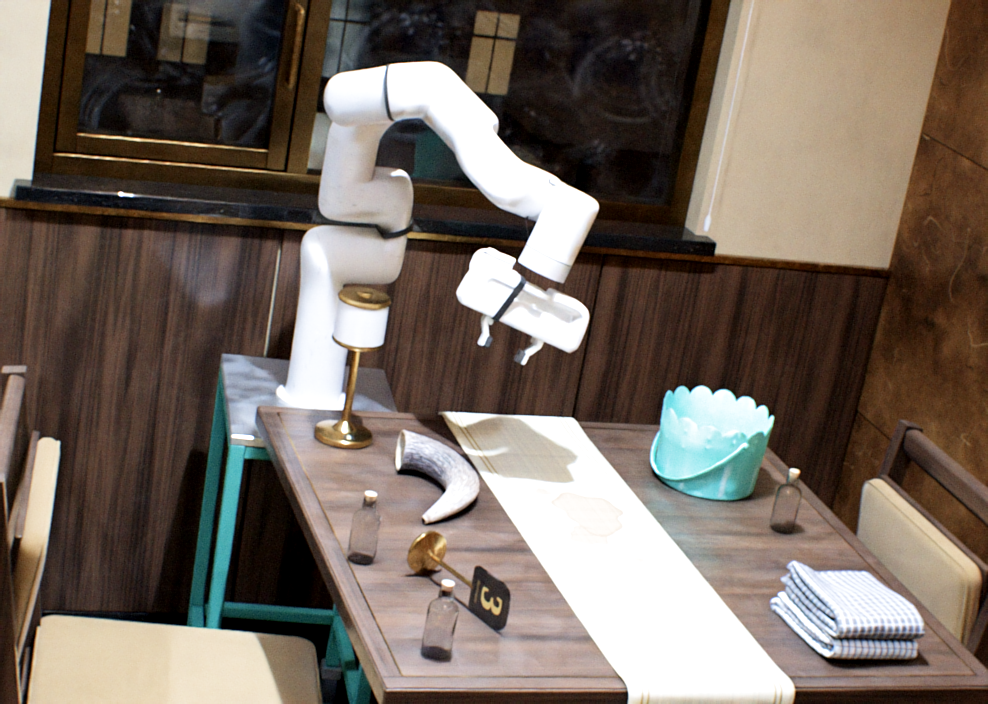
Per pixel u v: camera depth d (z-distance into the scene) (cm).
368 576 269.3
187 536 380.4
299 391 336.1
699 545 298.1
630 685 251.5
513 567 279.9
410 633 255.8
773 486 325.9
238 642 301.8
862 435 411.3
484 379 386.4
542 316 295.9
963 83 381.3
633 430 339.5
